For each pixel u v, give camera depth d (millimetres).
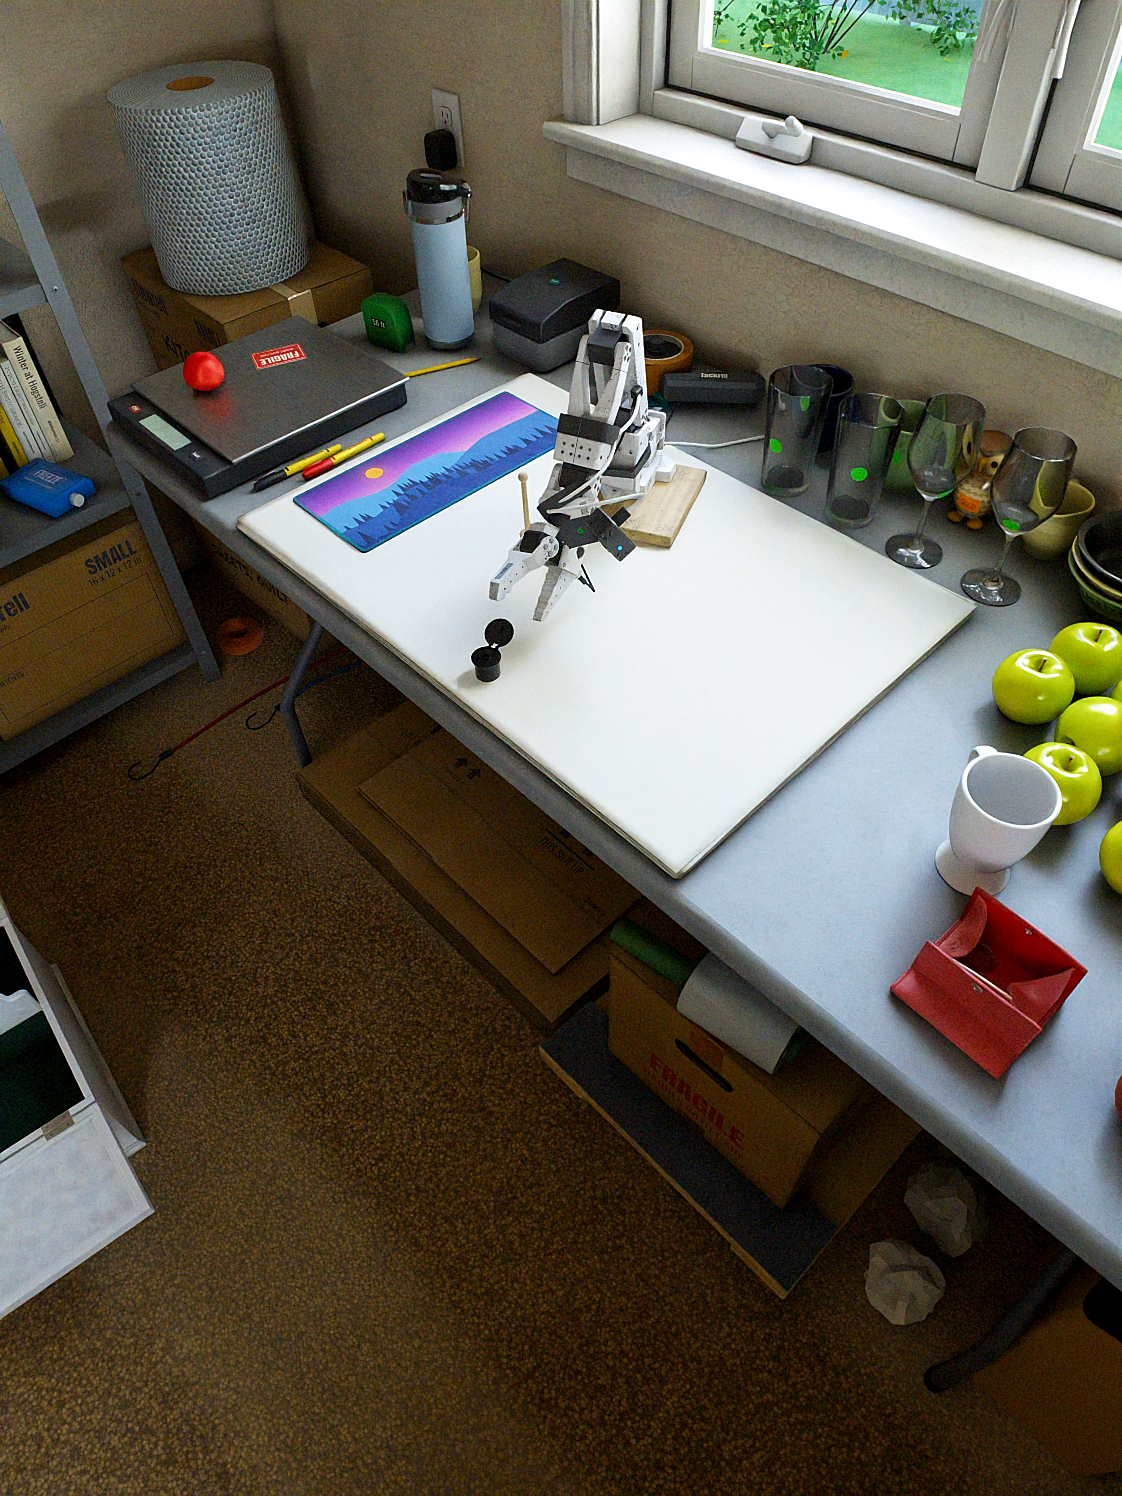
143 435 1362
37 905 1763
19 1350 1293
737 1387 1251
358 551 1199
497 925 1620
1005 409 1204
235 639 2176
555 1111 1497
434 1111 1502
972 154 1170
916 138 1208
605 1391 1252
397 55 1646
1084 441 1151
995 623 1108
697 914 873
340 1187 1430
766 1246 1235
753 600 1121
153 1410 1246
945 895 877
